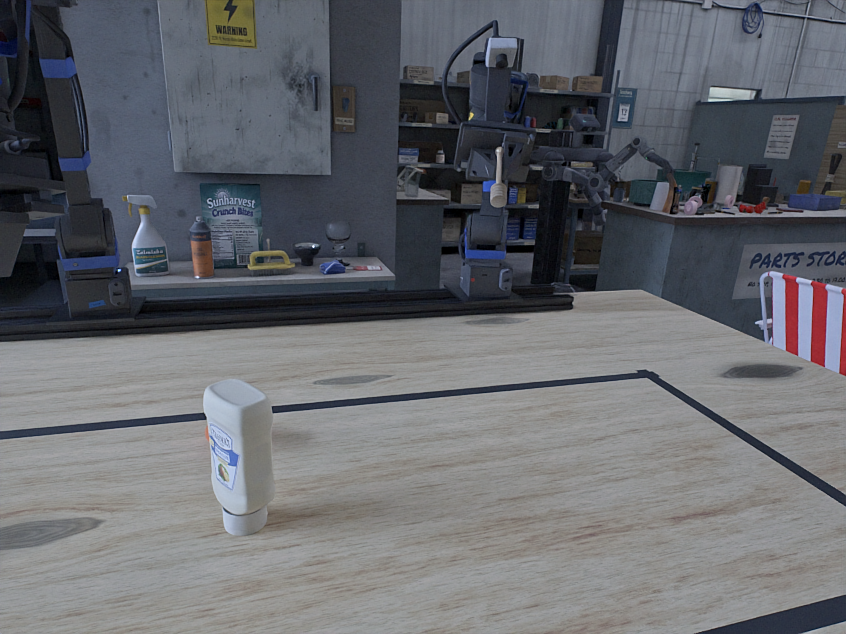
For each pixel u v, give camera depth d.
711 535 0.569
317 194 2.172
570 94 5.729
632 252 3.058
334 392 0.838
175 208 2.042
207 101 1.812
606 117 6.289
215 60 1.782
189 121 1.816
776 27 6.714
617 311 1.291
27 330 0.974
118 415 0.747
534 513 0.590
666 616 0.470
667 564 0.528
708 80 6.680
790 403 0.869
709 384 0.924
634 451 0.716
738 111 6.152
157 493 0.596
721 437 0.759
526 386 0.886
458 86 5.350
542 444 0.722
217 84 1.805
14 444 0.672
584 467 0.676
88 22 1.791
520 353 1.019
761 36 6.648
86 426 0.717
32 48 4.179
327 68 1.884
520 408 0.815
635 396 0.869
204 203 1.930
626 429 0.769
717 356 1.046
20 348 0.945
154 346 0.978
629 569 0.520
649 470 0.676
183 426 0.727
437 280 3.509
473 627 0.451
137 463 0.646
